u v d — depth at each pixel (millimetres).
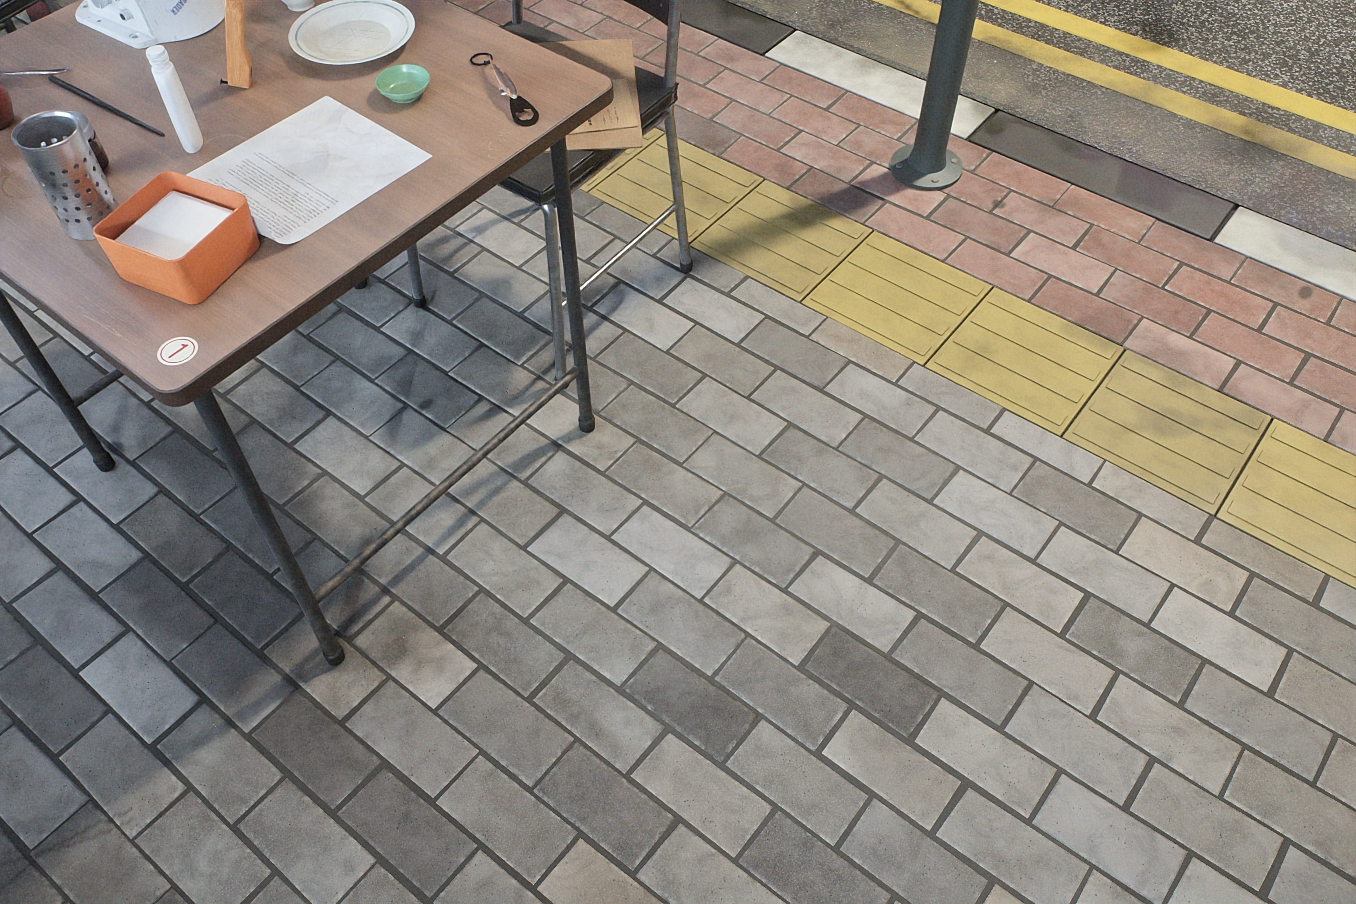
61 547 1961
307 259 1308
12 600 1895
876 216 2506
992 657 1808
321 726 1742
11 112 1476
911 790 1668
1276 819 1633
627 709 1754
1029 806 1650
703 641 1829
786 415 2135
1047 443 2085
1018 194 2552
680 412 2146
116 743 1727
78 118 1261
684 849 1614
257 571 1926
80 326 1241
